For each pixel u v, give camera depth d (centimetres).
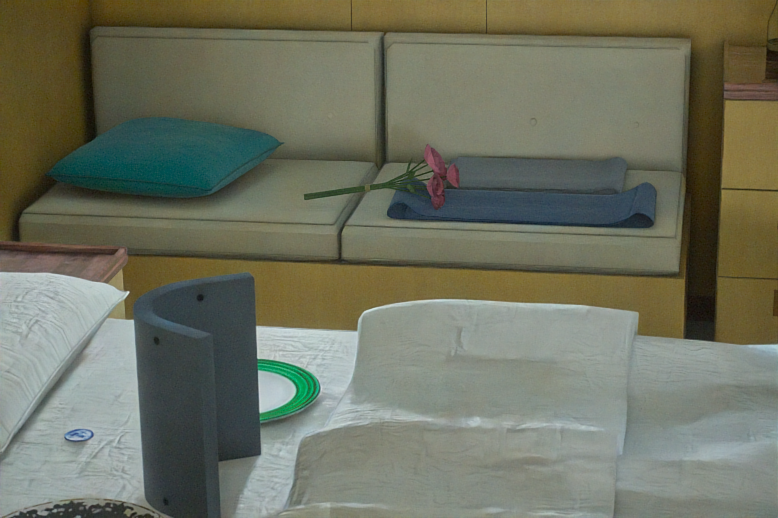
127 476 273.1
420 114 492.4
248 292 270.9
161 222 451.7
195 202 460.6
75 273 381.1
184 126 477.0
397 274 444.4
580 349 295.5
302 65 493.6
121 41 500.5
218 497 255.9
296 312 451.9
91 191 471.3
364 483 258.5
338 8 499.5
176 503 258.7
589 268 436.1
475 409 283.9
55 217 456.2
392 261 444.6
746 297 452.4
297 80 495.1
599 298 437.6
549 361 295.1
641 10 485.8
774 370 293.2
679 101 479.6
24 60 463.6
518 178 468.1
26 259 390.1
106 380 308.2
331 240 445.1
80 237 456.1
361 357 302.4
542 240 436.3
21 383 282.7
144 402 258.7
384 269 444.6
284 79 495.6
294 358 316.3
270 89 497.2
